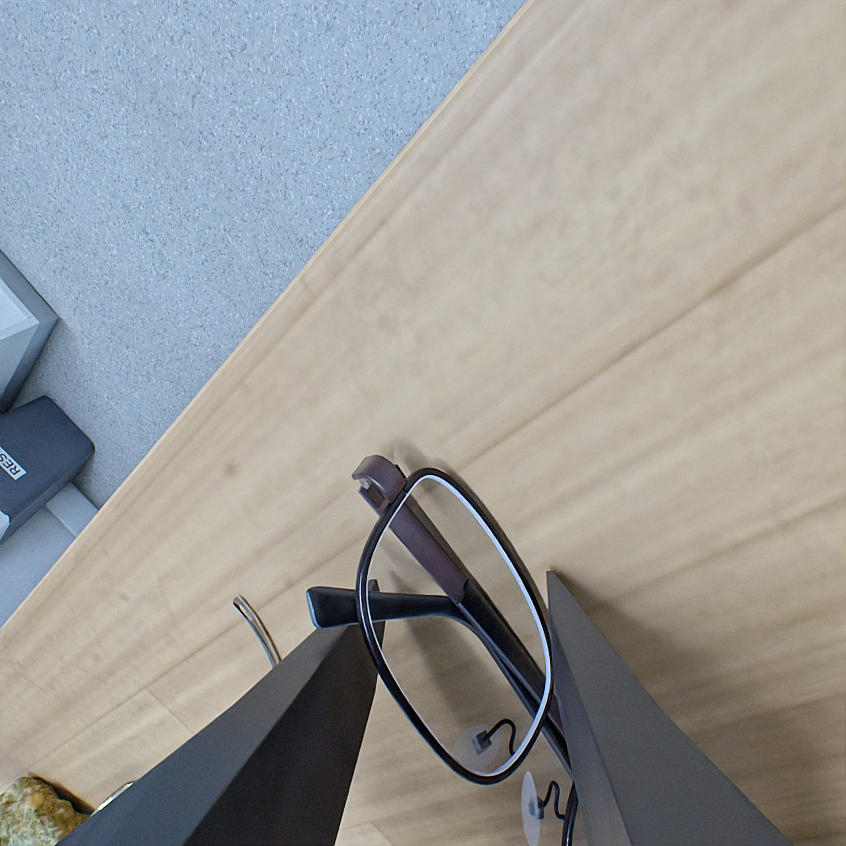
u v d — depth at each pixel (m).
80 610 0.156
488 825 0.153
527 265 0.080
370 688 0.101
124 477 1.454
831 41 0.060
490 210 0.077
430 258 0.083
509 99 0.071
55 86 1.000
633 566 0.099
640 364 0.082
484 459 0.097
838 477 0.082
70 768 0.212
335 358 0.095
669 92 0.066
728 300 0.075
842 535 0.086
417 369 0.092
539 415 0.090
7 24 0.970
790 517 0.087
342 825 0.176
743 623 0.099
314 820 0.081
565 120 0.070
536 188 0.075
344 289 0.089
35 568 1.370
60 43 0.961
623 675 0.070
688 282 0.075
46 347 1.308
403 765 0.150
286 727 0.074
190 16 0.886
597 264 0.077
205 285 1.114
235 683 0.153
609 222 0.074
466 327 0.087
